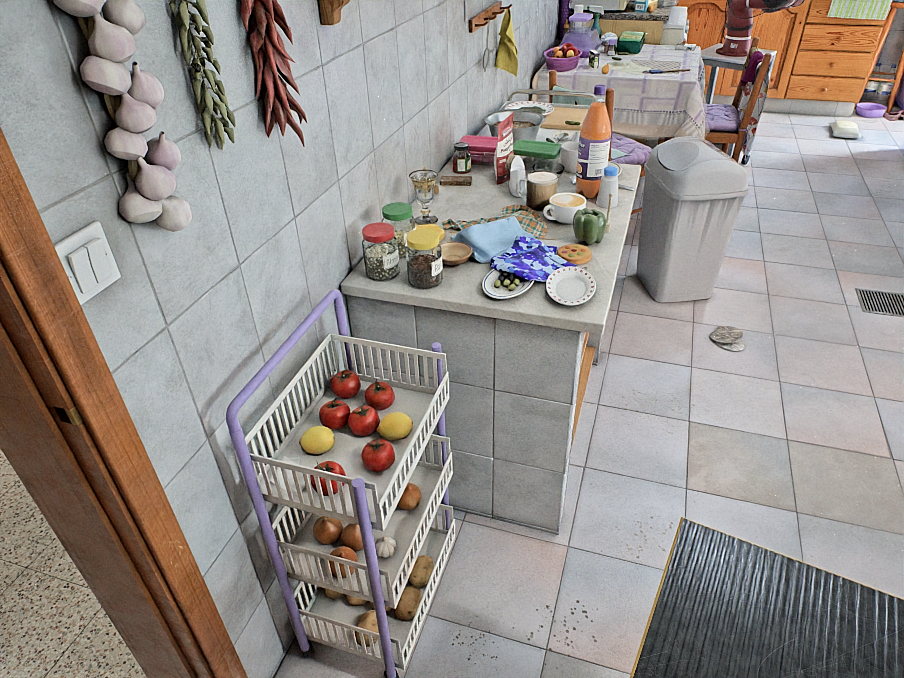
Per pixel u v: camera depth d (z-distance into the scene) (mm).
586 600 1707
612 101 2692
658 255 2749
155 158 866
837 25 4475
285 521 1416
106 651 1628
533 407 1615
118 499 965
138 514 992
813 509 1926
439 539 1781
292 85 1135
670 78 3065
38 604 1739
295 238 1328
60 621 1698
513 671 1561
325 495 1240
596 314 1416
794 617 987
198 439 1127
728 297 2876
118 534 1031
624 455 2123
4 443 969
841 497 1960
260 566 1412
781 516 1909
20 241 732
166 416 1038
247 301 1201
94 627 1682
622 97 3159
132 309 930
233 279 1148
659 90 3087
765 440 2161
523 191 1937
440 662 1583
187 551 1127
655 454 2123
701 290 2827
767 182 3893
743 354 2541
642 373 2462
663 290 2806
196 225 1031
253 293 1215
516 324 1481
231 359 1182
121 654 1621
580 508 1952
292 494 1214
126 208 863
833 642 954
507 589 1739
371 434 1387
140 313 947
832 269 3051
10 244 721
